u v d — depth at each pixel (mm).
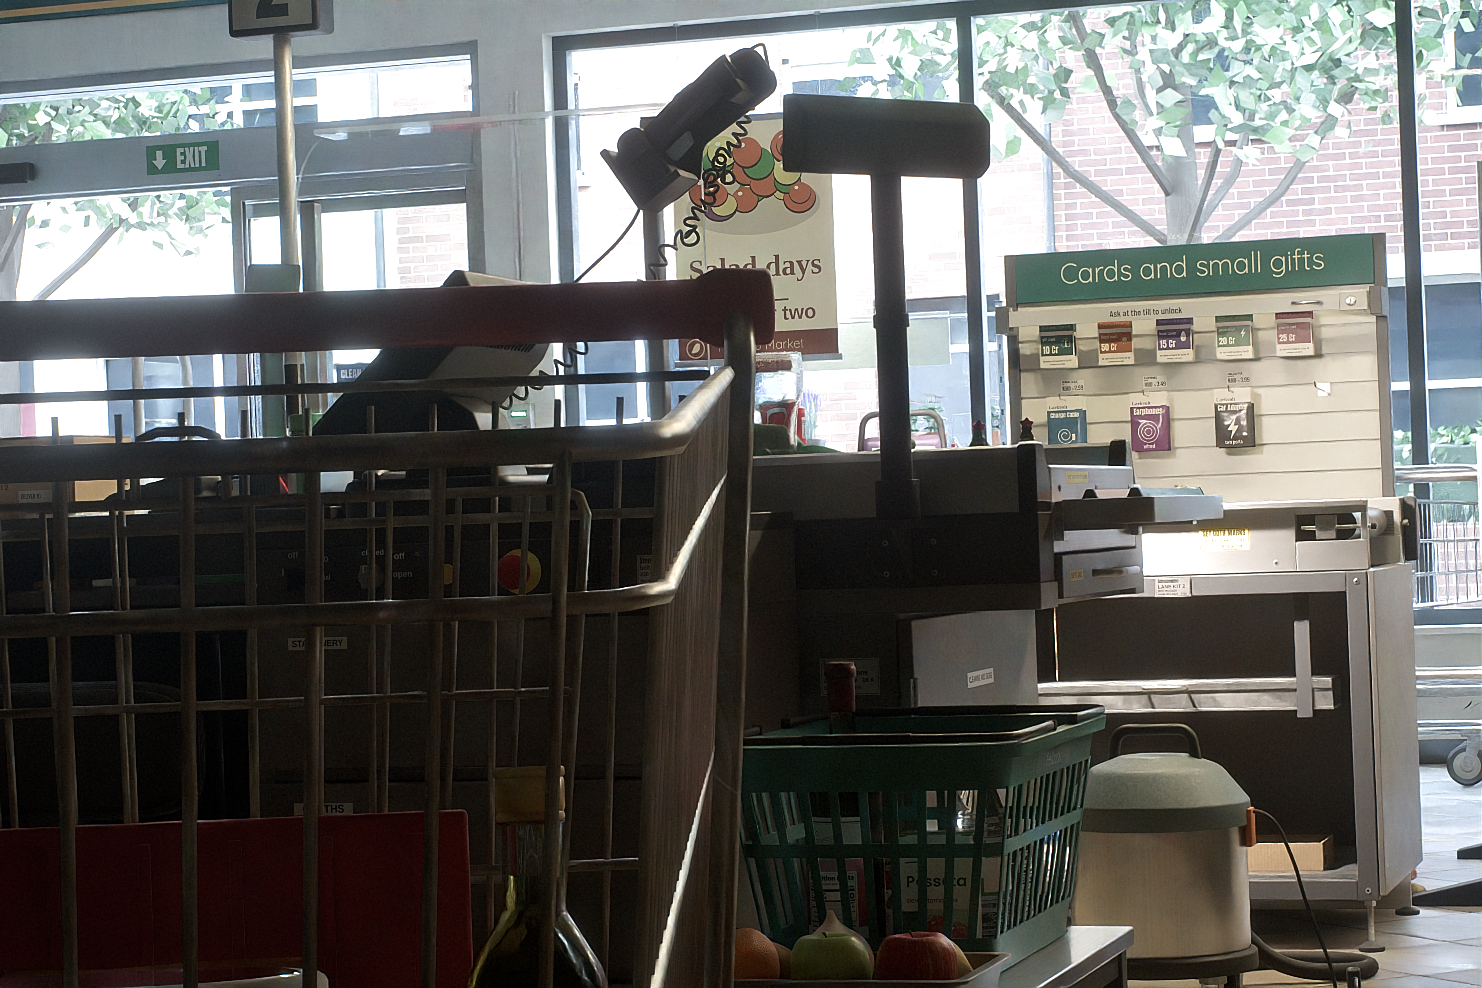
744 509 1668
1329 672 7126
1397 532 7018
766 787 3269
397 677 3611
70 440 6871
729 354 1685
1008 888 3262
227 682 4706
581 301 1719
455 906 1634
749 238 11777
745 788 3277
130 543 4224
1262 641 7170
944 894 3231
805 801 3259
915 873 3275
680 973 1166
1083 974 3353
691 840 1208
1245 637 7181
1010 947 3298
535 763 3562
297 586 3634
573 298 1719
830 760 3232
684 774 1109
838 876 3261
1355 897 6501
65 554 766
